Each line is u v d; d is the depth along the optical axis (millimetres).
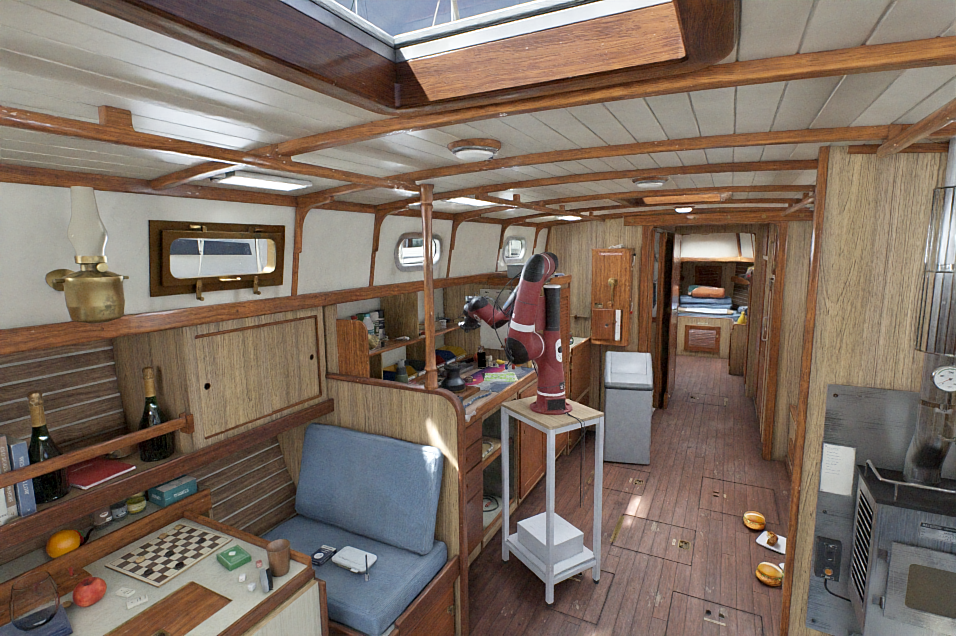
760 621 2182
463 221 2986
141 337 1717
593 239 4222
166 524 1719
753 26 586
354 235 2158
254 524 2151
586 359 4229
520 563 2599
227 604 1331
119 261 1344
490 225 3340
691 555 2650
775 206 3285
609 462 3797
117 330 1353
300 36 662
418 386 1979
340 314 2653
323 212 1969
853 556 1317
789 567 1437
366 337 2097
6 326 1158
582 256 4285
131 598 1356
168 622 1267
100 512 1632
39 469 1283
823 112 956
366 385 2102
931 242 1101
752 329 5264
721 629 2139
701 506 3146
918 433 1162
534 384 3093
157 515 1689
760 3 530
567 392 3761
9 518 1280
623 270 4015
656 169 1676
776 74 683
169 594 1365
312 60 681
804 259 3549
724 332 7132
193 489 1857
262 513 2203
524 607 2282
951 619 1100
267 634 1294
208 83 749
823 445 1351
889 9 540
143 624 1261
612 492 3336
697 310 7314
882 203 1237
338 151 1243
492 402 2528
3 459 1263
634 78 711
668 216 3879
